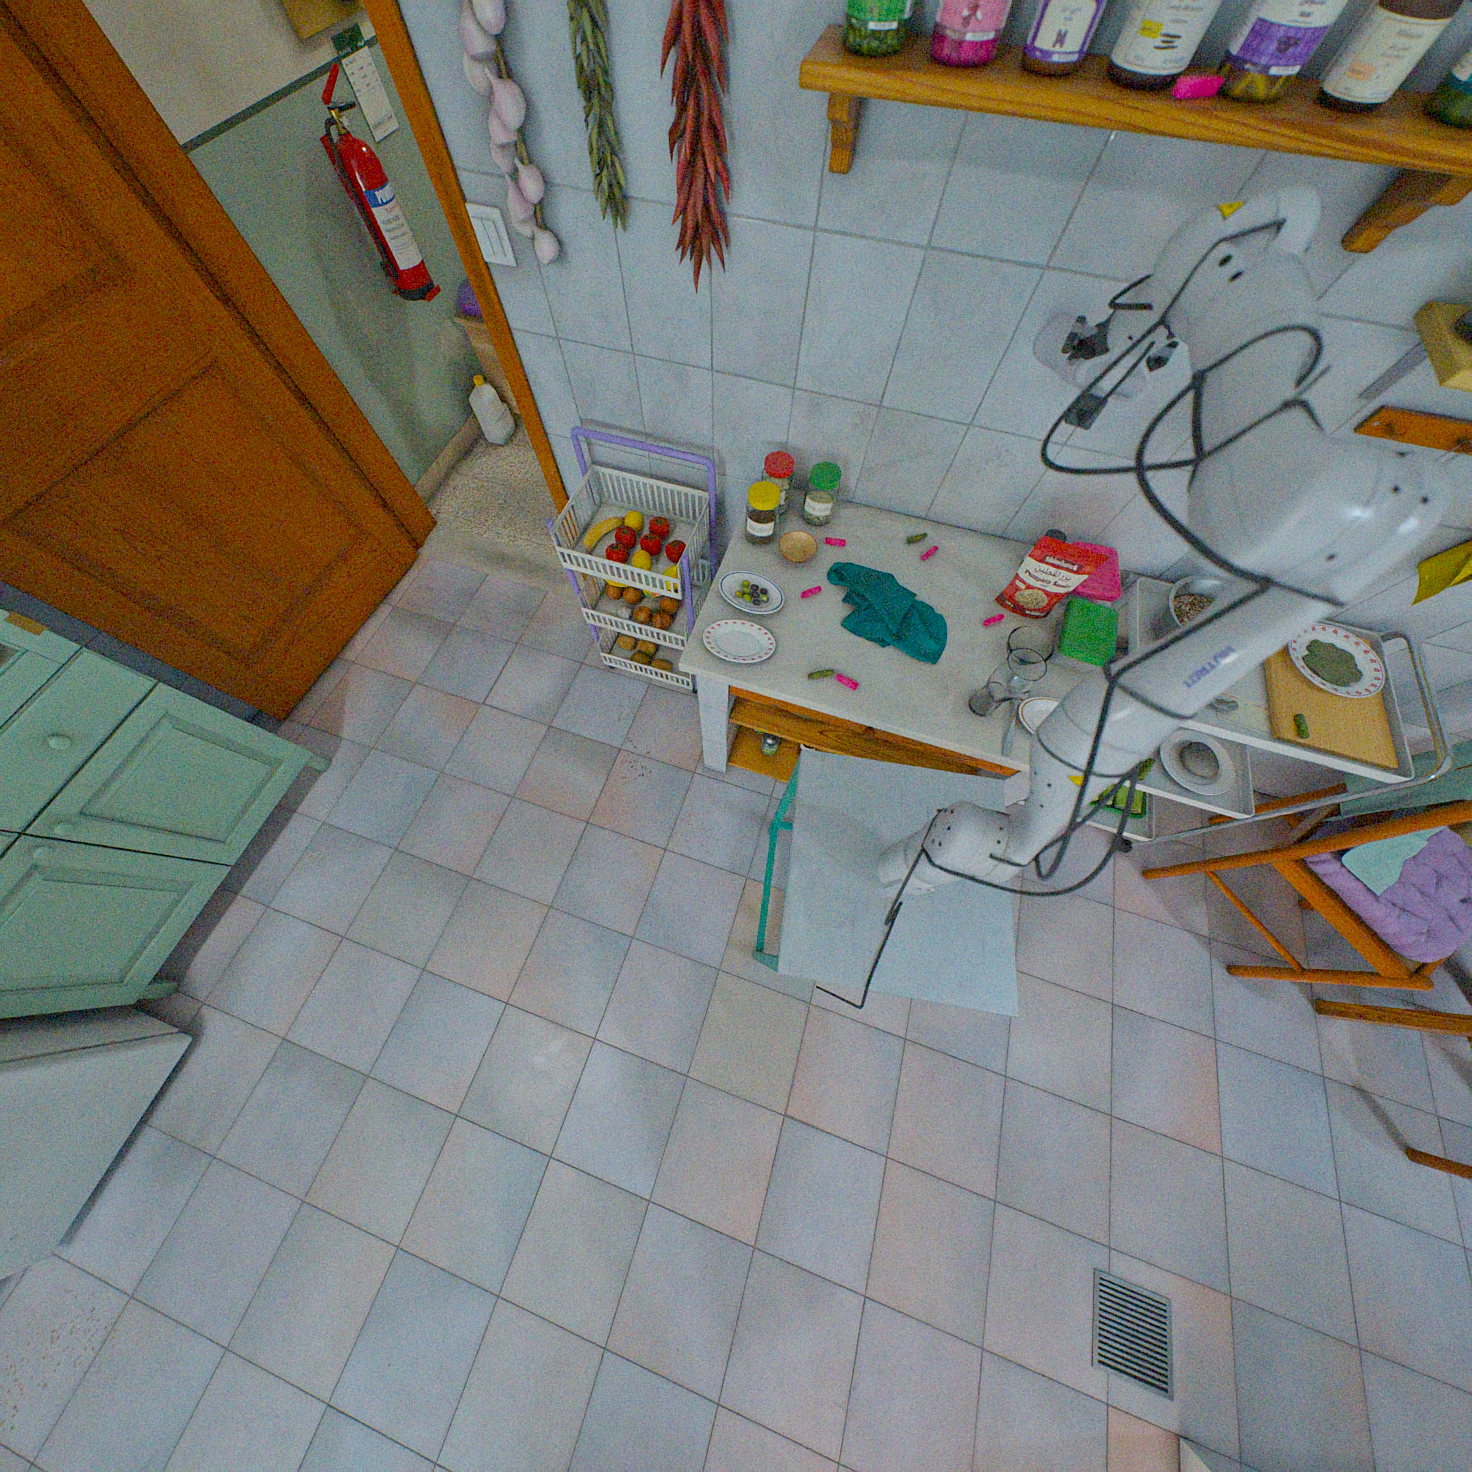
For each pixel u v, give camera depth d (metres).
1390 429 0.775
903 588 1.098
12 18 0.936
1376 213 0.609
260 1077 1.408
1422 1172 1.326
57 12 0.979
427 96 0.810
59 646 1.040
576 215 0.896
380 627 2.028
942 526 1.202
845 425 1.075
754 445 1.188
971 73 0.560
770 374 1.031
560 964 1.526
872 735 1.082
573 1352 1.187
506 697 1.899
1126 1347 1.190
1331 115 0.515
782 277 0.879
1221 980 1.511
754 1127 1.363
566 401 1.248
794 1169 1.327
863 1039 1.448
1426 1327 1.207
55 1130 1.153
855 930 0.855
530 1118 1.370
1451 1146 1.349
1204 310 0.397
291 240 1.547
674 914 1.585
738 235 0.847
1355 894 1.149
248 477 1.496
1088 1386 1.166
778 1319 1.211
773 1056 1.430
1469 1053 1.436
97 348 1.141
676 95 0.692
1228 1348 1.192
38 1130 1.121
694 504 1.413
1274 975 1.390
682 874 1.635
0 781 1.016
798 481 1.236
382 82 1.656
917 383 0.958
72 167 1.030
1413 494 0.285
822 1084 1.403
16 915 1.099
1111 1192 1.309
